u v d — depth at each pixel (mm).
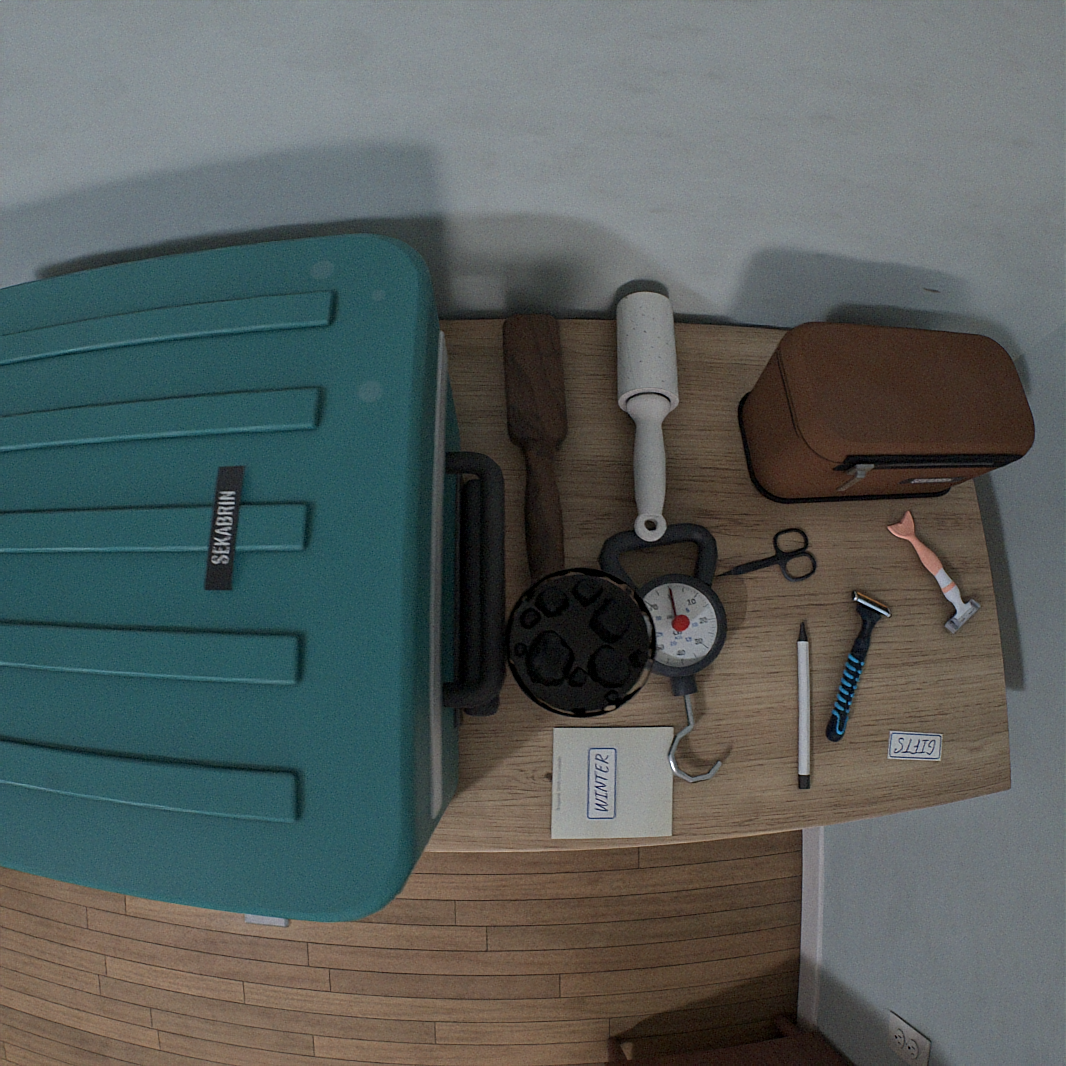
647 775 444
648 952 1053
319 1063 971
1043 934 476
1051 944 460
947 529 502
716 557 469
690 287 516
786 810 438
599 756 447
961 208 375
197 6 233
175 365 279
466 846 430
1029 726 563
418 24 266
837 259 459
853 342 406
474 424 517
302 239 301
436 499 316
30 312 290
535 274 502
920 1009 655
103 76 262
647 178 388
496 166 379
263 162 357
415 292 291
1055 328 510
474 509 450
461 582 451
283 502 261
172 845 221
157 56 259
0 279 422
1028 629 578
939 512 506
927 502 508
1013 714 592
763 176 377
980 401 398
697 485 507
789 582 486
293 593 251
